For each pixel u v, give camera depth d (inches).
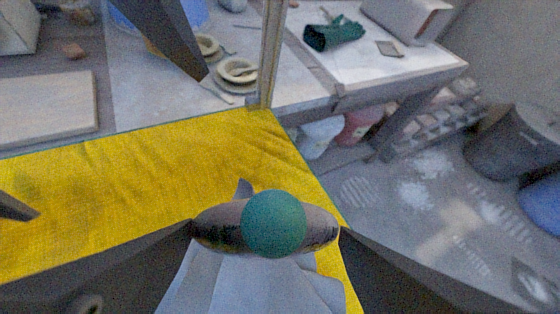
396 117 47.02
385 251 2.83
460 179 62.24
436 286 2.05
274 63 10.59
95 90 18.60
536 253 51.82
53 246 7.25
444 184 60.04
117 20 24.18
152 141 10.36
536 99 62.63
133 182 9.01
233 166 10.29
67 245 7.33
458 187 60.26
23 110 15.56
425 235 49.67
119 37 23.88
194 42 3.22
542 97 61.51
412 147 59.07
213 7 32.40
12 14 18.37
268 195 2.81
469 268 46.74
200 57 3.30
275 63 10.61
